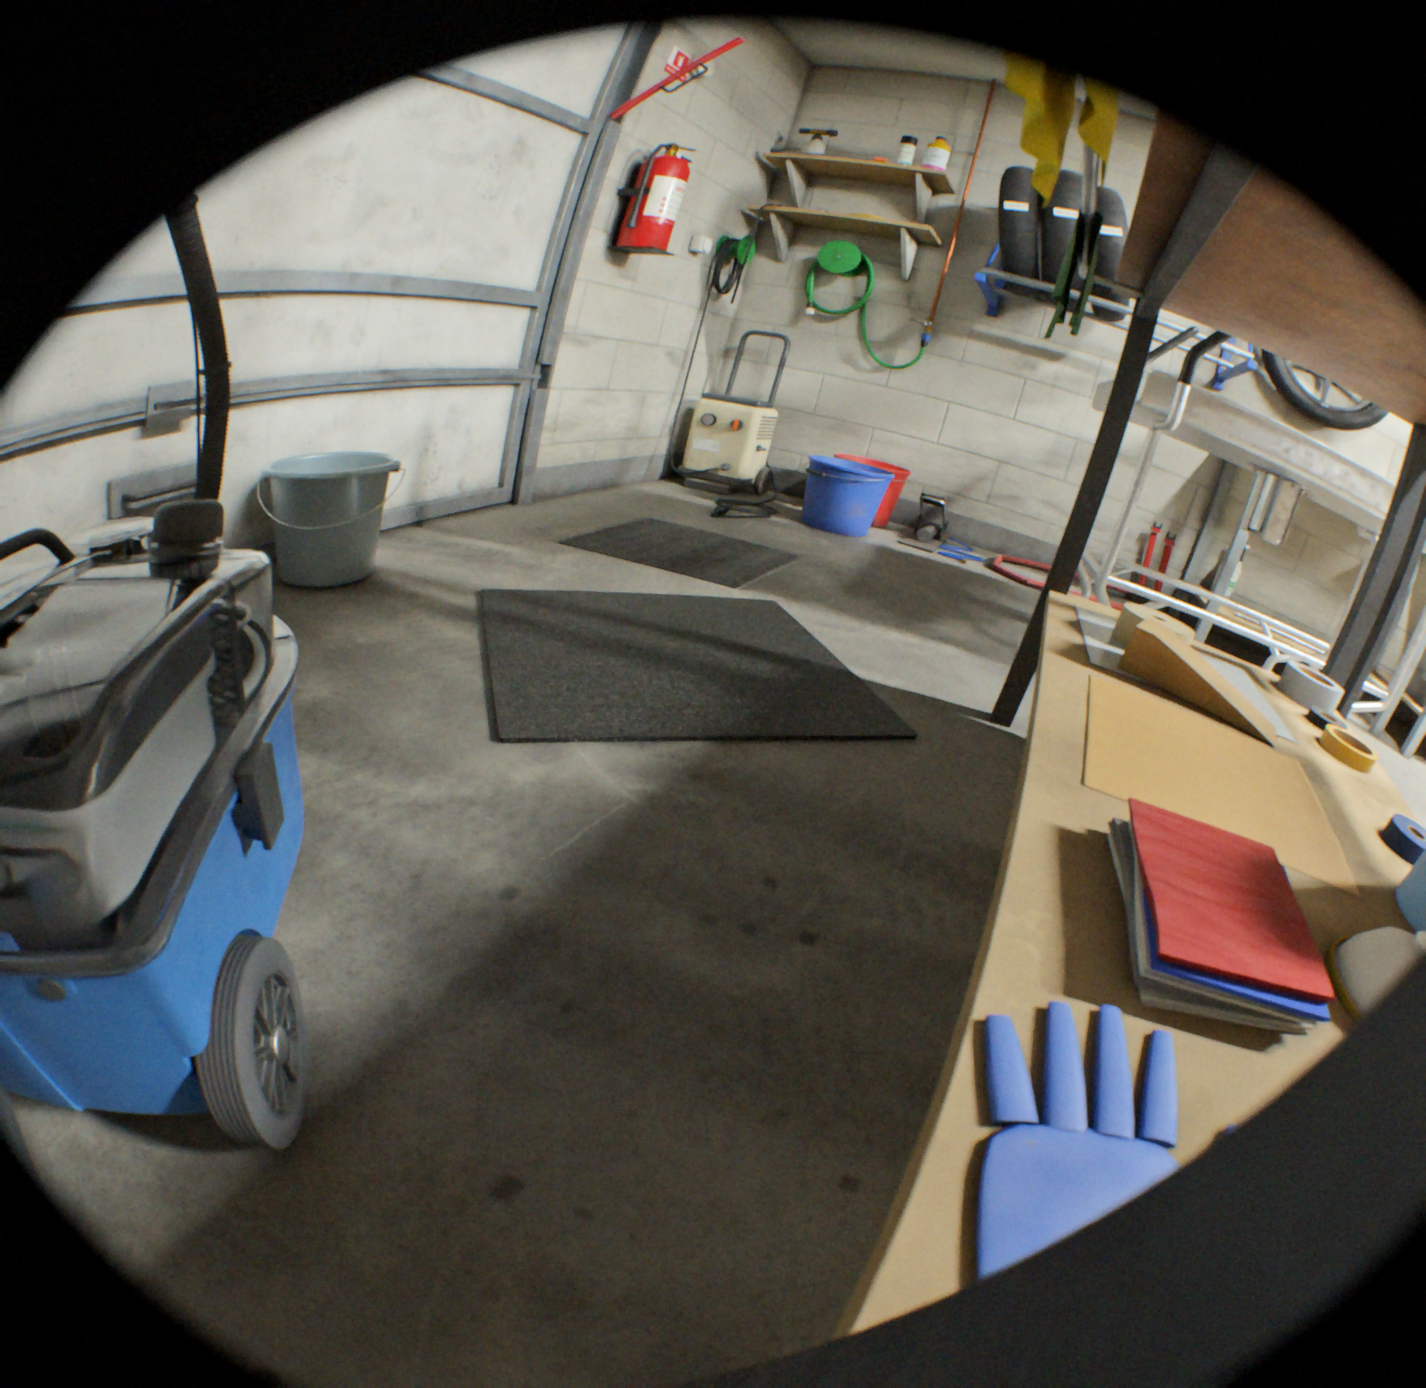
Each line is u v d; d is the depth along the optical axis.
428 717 0.949
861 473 2.254
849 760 1.058
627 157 1.492
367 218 1.025
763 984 0.662
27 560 0.791
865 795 0.984
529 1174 0.445
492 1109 0.487
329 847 0.693
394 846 0.720
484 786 0.843
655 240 1.679
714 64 1.403
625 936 0.683
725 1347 0.344
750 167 2.018
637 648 1.245
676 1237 0.422
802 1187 0.477
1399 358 0.508
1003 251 1.711
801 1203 0.463
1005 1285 0.091
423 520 1.777
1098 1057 0.292
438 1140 0.450
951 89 1.697
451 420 1.681
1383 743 1.929
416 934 0.625
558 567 1.586
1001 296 2.211
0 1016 0.235
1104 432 0.966
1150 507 2.441
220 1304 0.263
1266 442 1.105
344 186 0.906
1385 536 0.842
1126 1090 0.273
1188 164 0.320
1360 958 0.356
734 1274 0.401
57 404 0.689
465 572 1.470
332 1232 0.353
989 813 1.003
